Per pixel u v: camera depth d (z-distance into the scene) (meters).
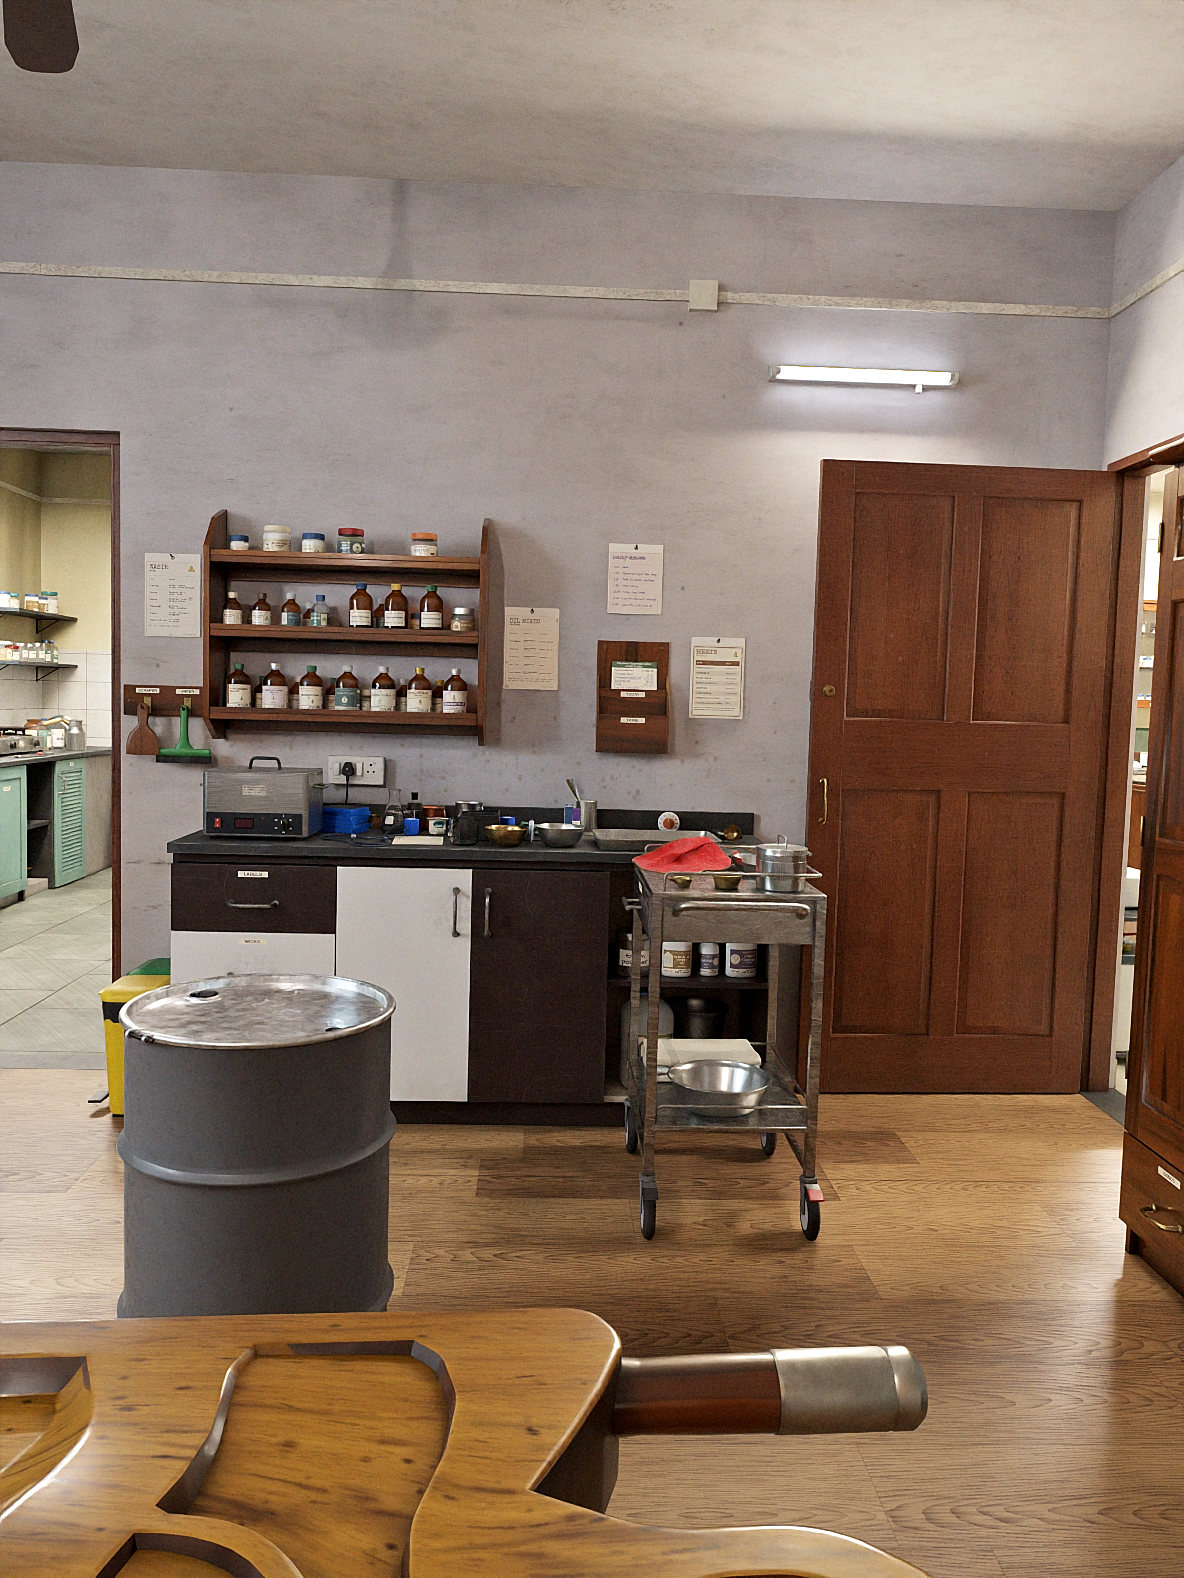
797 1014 4.013
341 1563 0.715
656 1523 1.837
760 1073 3.017
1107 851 3.925
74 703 8.502
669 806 3.943
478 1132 3.462
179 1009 2.095
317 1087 1.906
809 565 3.901
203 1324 0.943
